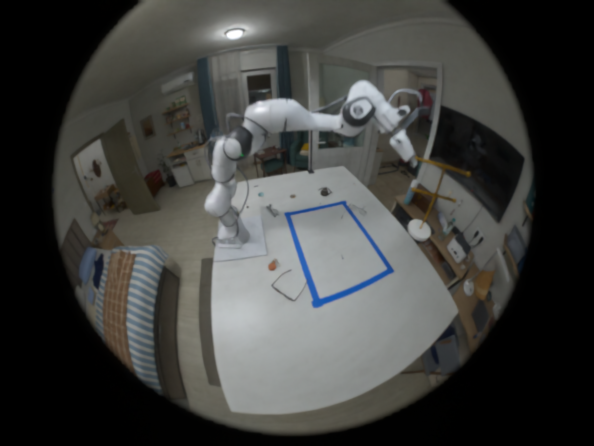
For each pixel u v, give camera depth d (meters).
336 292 0.603
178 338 0.675
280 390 0.201
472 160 0.541
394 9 0.394
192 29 0.731
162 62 1.163
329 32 1.418
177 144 2.767
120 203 2.385
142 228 1.888
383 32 0.880
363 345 0.356
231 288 0.625
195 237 1.868
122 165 1.538
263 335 0.439
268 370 0.292
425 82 2.045
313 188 1.313
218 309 0.520
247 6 0.642
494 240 0.299
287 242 0.872
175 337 0.670
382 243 0.802
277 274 0.703
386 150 3.315
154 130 2.403
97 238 0.808
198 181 3.164
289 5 0.720
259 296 0.601
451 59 0.354
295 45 2.121
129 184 1.789
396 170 3.224
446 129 0.741
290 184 1.379
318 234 0.910
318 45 2.087
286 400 0.149
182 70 1.908
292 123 0.430
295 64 2.538
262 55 2.274
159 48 0.726
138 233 1.770
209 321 0.958
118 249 0.759
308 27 1.298
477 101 0.323
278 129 0.450
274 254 0.805
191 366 0.442
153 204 2.215
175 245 1.708
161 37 0.531
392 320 0.417
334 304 0.553
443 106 0.686
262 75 2.628
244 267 0.733
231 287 0.629
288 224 0.990
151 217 2.157
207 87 2.127
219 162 0.536
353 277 0.656
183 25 0.560
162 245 1.667
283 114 0.406
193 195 2.740
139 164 2.475
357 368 0.262
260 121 0.429
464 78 0.341
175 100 2.172
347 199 1.171
